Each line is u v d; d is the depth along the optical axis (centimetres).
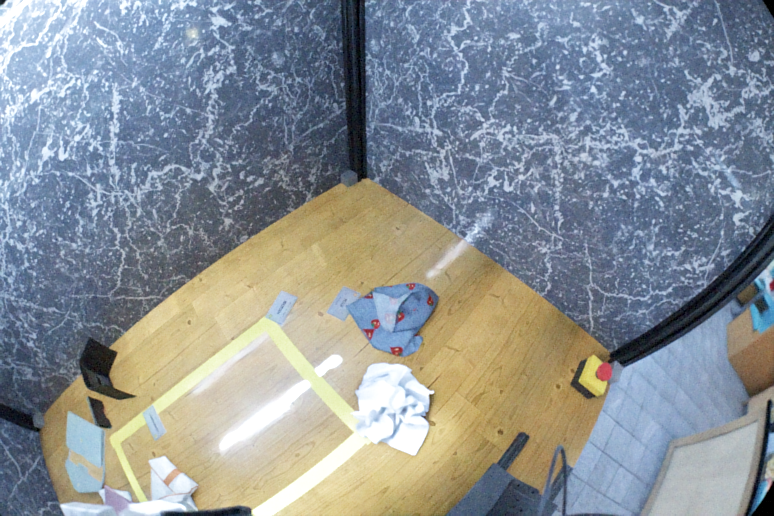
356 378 45.9
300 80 49.7
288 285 58.5
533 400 41.3
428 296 52.9
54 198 21.3
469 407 41.8
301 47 44.1
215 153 46.2
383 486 32.9
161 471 27.1
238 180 54.5
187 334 49.1
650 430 72.6
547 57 27.3
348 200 76.6
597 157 30.8
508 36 29.4
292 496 30.6
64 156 20.2
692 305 22.7
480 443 37.1
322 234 68.2
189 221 50.0
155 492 24.1
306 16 39.2
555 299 53.3
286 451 36.3
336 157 73.6
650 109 19.3
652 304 31.9
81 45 12.5
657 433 69.1
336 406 42.4
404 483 33.2
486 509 26.8
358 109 62.8
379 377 44.5
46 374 24.5
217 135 44.1
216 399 40.9
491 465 32.5
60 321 28.4
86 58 14.7
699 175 16.6
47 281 23.9
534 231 49.1
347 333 51.7
